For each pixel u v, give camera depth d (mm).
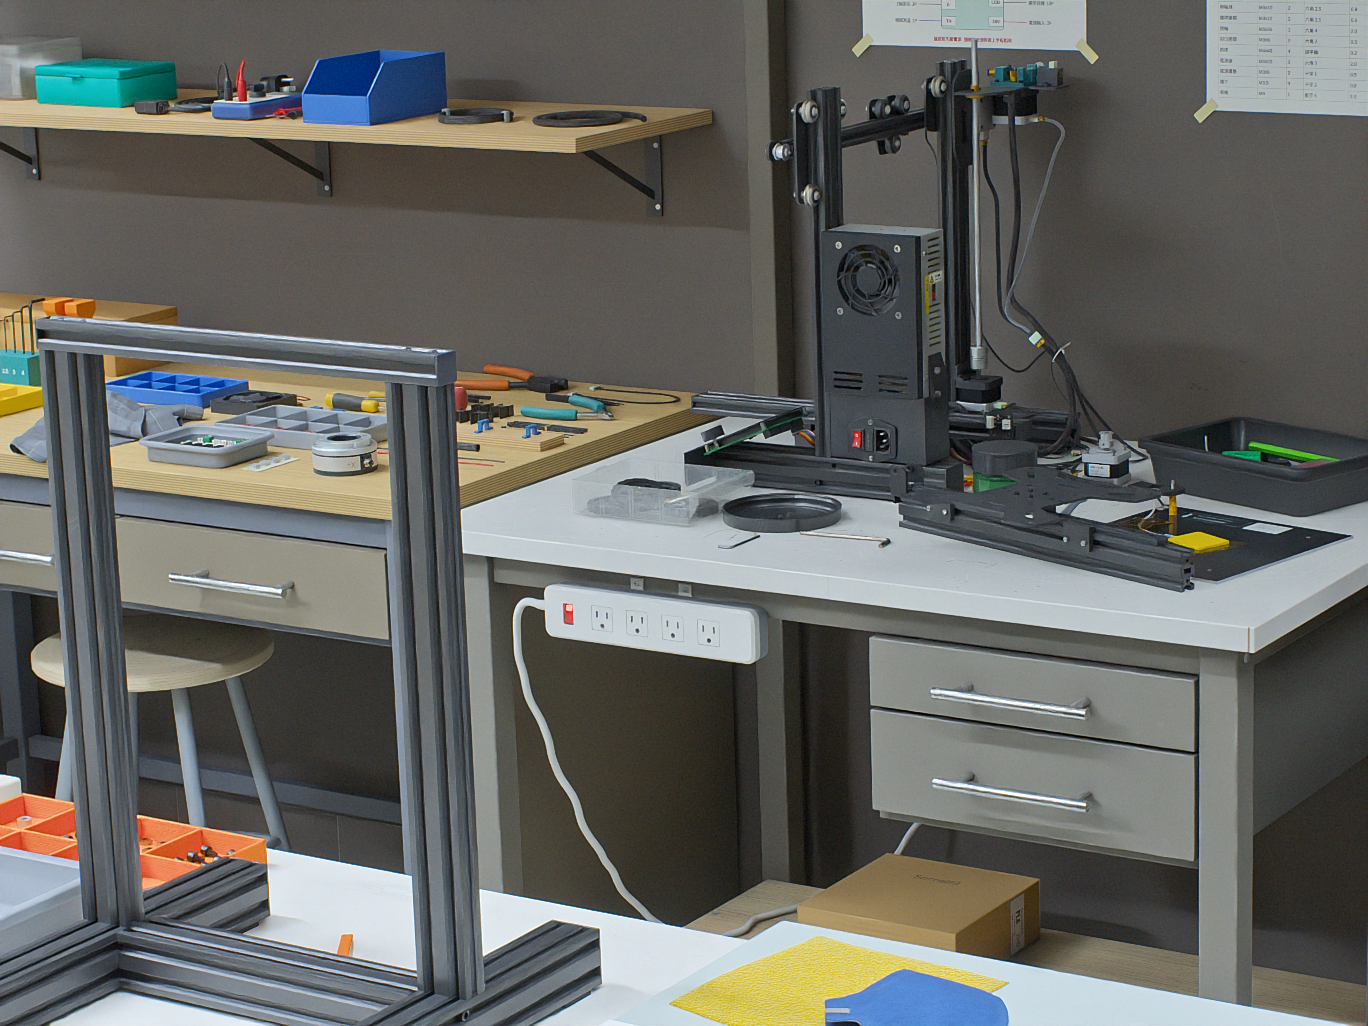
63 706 5107
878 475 3721
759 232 4211
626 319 4403
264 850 2598
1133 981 3930
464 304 4540
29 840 2636
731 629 3505
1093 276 4027
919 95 4102
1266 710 3404
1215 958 3304
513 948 2298
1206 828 3280
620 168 4359
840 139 3699
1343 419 3893
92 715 2326
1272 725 3421
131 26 4754
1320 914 4041
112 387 4432
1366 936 4015
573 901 4152
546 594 3626
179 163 4759
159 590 4059
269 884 2564
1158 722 3284
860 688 4327
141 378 4505
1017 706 3314
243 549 3973
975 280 3951
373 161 4573
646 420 4196
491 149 4463
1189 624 3210
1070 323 4057
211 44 4682
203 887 2441
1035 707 3304
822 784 4390
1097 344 4043
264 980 2283
